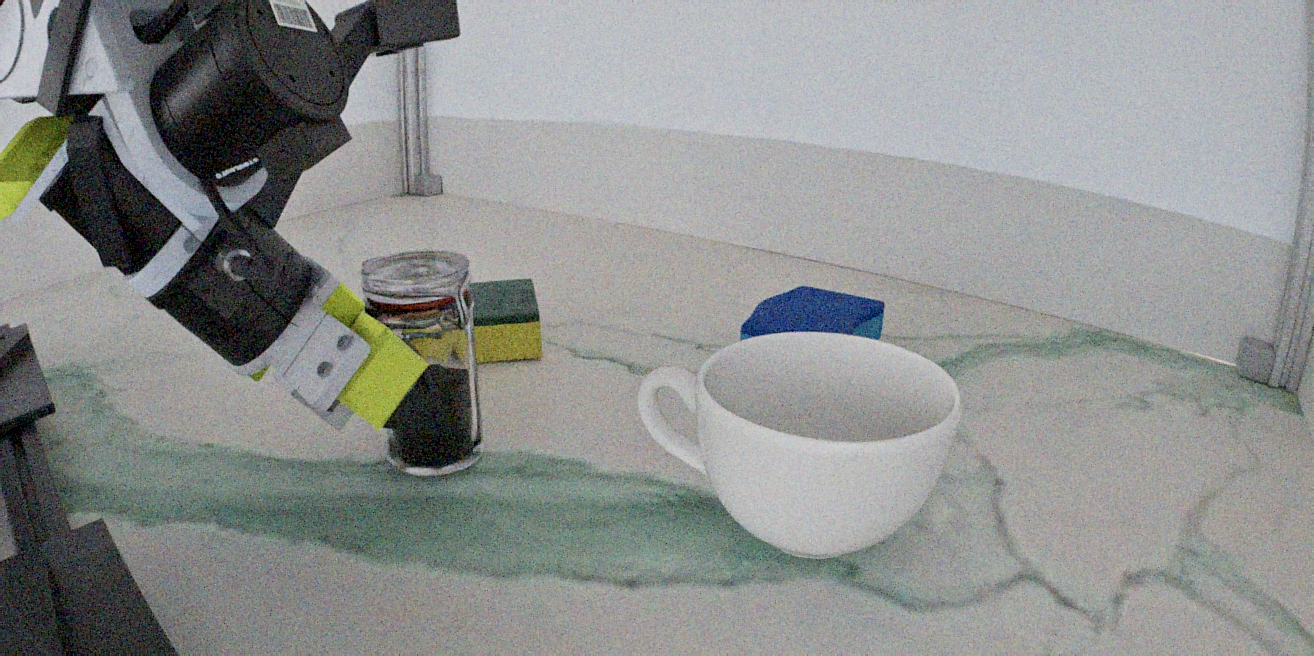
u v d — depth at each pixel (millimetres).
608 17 758
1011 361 468
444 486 332
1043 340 505
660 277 637
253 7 185
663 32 721
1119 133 477
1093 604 239
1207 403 395
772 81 664
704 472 311
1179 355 475
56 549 201
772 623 249
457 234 787
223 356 263
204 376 436
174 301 233
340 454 354
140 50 189
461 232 795
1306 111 358
